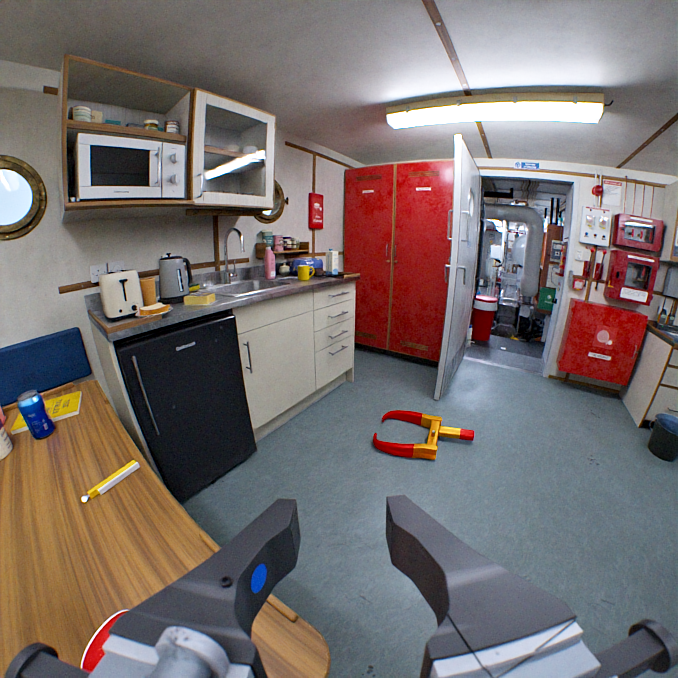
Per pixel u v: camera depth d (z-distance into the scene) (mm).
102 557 259
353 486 1311
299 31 731
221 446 1249
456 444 1605
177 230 1375
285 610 242
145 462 466
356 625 662
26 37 388
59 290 895
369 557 928
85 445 470
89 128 643
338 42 811
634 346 1696
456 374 2539
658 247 1457
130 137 809
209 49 760
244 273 1863
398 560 94
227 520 1048
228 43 747
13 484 313
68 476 377
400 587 797
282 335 1556
